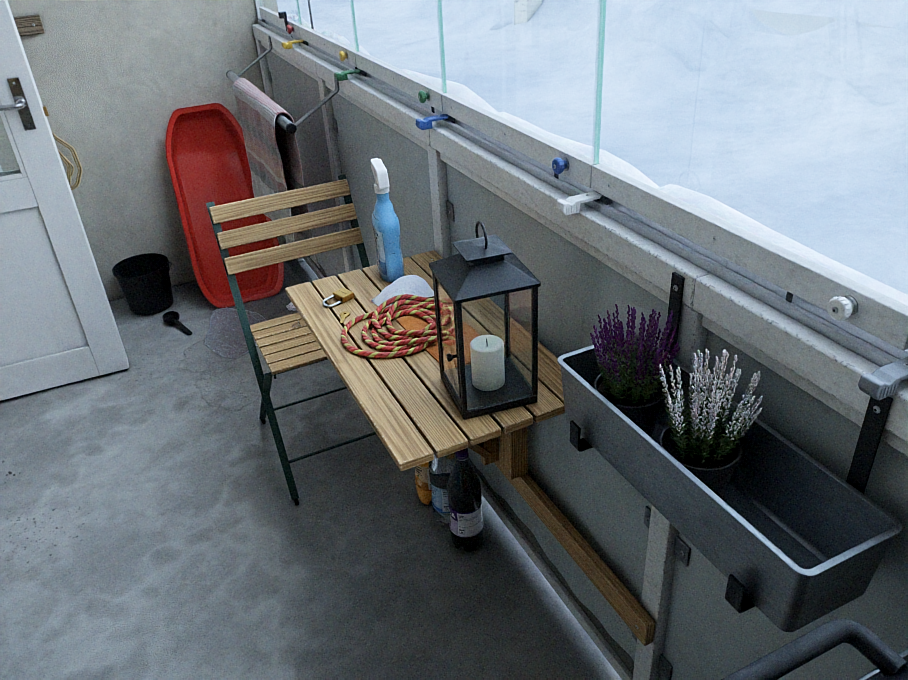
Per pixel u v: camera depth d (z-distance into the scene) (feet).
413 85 6.084
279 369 6.651
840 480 2.911
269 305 10.807
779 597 2.718
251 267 7.093
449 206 5.956
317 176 9.644
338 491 7.447
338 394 8.847
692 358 3.631
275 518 7.180
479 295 3.946
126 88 10.031
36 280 8.627
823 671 3.488
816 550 3.079
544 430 5.529
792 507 3.155
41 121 7.880
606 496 4.939
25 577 6.732
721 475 3.146
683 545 4.237
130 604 6.411
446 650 5.859
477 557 6.633
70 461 8.078
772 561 2.683
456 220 5.947
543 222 4.627
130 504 7.458
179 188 10.538
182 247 11.315
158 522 7.224
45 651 6.059
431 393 4.634
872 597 3.094
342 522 7.086
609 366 3.590
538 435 5.649
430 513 7.121
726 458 3.230
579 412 3.717
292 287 5.894
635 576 4.878
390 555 6.709
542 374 4.692
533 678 5.616
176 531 7.109
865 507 2.822
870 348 2.789
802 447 3.221
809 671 3.578
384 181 5.485
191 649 5.998
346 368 4.878
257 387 9.065
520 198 4.727
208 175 10.846
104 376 9.463
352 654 5.876
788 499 3.166
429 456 4.127
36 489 7.726
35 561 6.888
